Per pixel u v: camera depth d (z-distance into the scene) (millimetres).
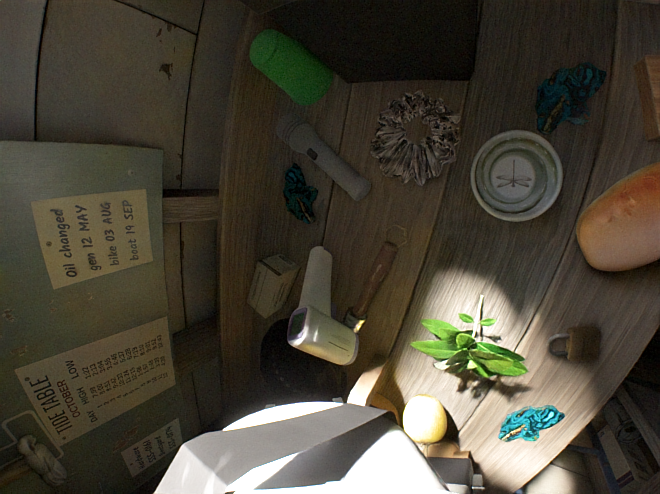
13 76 133
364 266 343
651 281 156
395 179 295
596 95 156
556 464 602
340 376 392
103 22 187
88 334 226
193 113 348
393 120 257
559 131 186
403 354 337
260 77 317
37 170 146
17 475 128
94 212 203
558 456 633
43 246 167
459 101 234
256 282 383
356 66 239
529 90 192
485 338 271
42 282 173
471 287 271
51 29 146
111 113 246
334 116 317
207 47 317
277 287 368
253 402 590
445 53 179
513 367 219
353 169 301
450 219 269
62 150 160
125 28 211
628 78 131
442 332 243
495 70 204
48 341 185
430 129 259
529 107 197
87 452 235
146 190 248
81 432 227
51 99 180
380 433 55
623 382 461
